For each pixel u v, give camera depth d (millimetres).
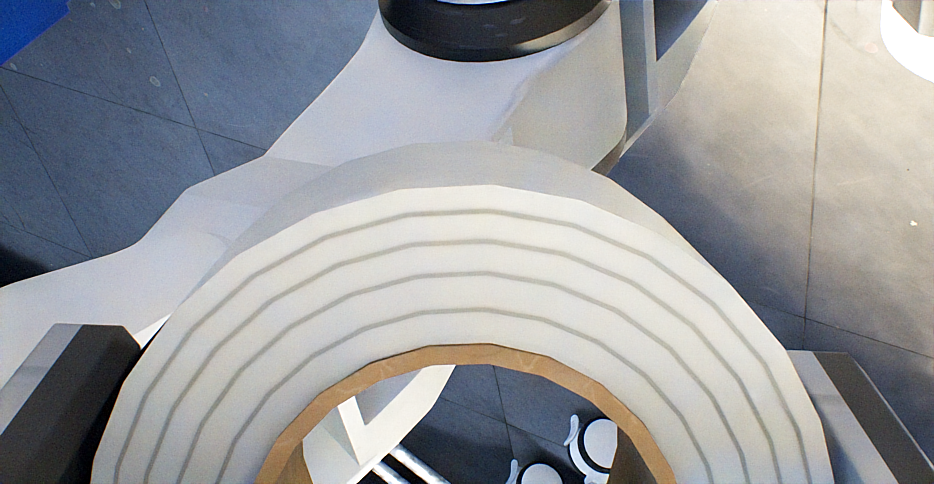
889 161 1459
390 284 101
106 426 103
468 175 106
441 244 101
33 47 2393
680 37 814
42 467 100
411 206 100
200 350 102
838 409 116
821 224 1590
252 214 558
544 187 104
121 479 104
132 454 104
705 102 1552
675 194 1699
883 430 112
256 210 559
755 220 1650
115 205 2689
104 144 2516
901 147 1436
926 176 1445
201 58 2101
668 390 105
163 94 2252
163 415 103
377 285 101
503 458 2531
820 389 120
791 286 1702
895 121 1415
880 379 1737
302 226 100
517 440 2444
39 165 2757
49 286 529
